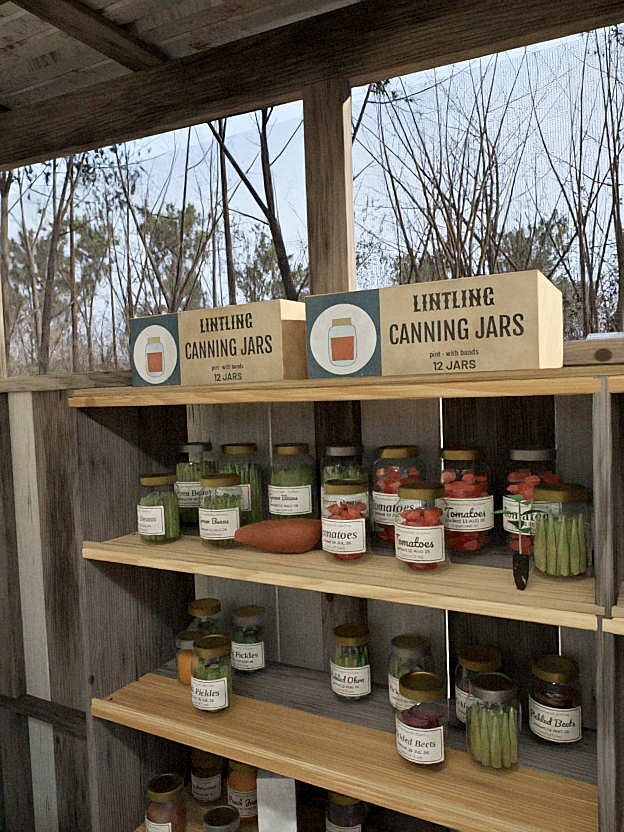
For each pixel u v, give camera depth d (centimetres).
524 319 78.9
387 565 97.9
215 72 137.4
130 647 126.8
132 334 112.1
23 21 131.5
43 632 178.4
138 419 129.1
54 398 169.6
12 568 179.9
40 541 176.9
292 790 114.8
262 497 138.6
